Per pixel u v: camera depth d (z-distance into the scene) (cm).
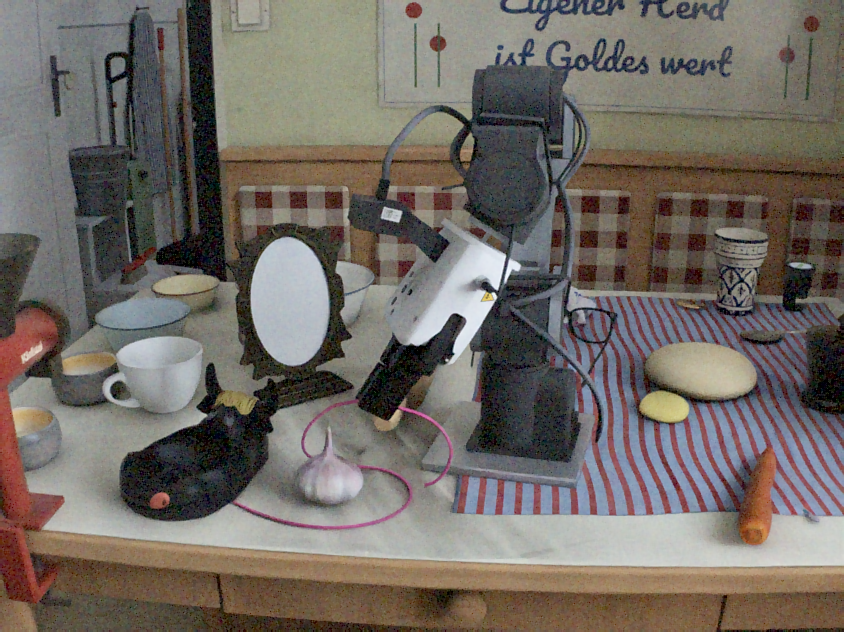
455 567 68.4
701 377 94.9
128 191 341.5
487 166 64.1
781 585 66.6
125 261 340.2
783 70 160.3
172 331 110.1
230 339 115.7
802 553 67.7
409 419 92.9
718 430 89.3
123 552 70.9
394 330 72.0
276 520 73.6
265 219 173.7
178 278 131.6
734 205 164.5
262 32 167.1
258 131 174.1
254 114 172.9
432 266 71.9
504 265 65.5
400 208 68.8
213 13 166.6
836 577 65.9
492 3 161.3
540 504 76.2
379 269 175.3
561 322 79.4
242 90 171.4
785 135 165.0
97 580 80.5
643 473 81.1
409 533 72.2
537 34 162.6
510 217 64.1
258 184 173.6
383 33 165.0
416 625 78.3
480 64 165.5
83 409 94.6
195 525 72.9
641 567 67.4
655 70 162.9
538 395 81.9
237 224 176.8
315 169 171.6
